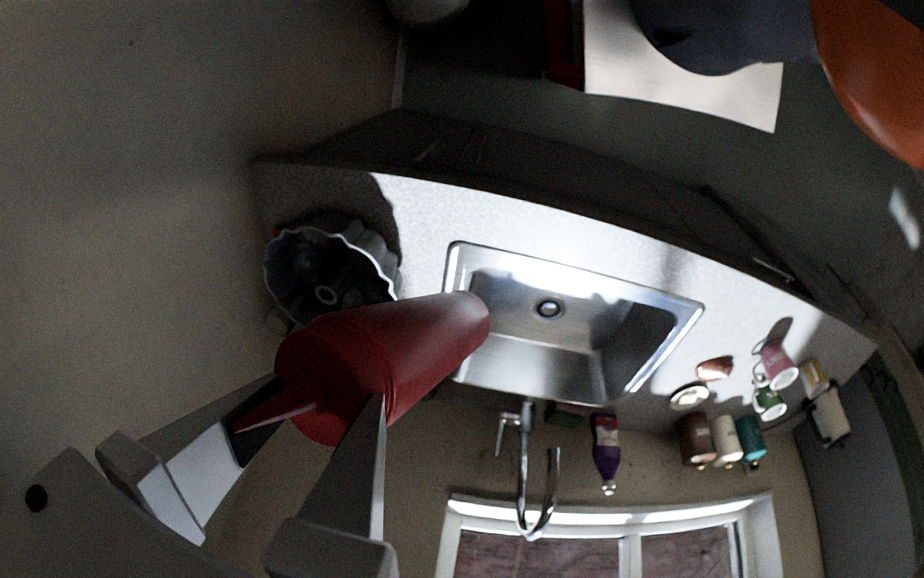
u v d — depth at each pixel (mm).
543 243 495
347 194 480
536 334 871
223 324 493
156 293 316
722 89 320
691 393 689
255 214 526
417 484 682
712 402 725
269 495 572
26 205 79
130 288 264
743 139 943
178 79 235
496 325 869
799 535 518
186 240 361
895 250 835
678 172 1136
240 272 521
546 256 509
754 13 126
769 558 522
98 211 187
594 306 778
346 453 67
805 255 833
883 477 297
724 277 470
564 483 729
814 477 656
